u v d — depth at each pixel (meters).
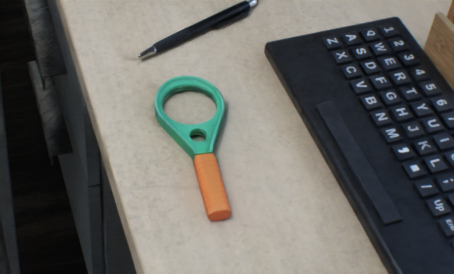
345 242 0.668
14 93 1.798
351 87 0.759
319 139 0.723
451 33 0.756
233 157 0.726
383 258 0.648
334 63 0.782
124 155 0.726
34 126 1.736
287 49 0.794
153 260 0.656
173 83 0.770
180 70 0.796
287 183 0.708
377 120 0.730
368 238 0.671
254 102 0.770
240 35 0.830
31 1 1.250
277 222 0.681
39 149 1.695
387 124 0.729
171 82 0.771
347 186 0.688
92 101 0.769
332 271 0.650
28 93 1.798
